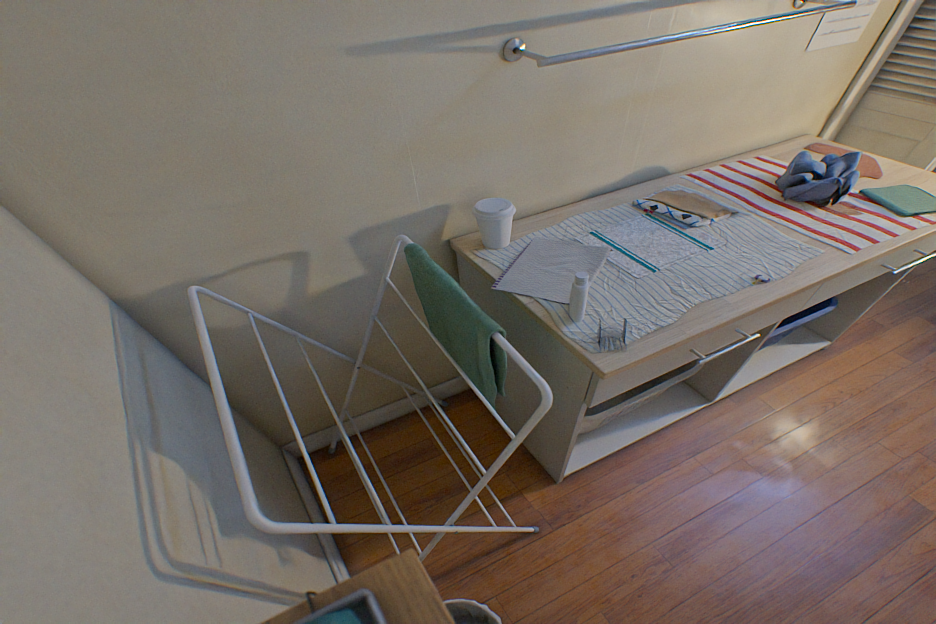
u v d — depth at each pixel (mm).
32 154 658
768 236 1115
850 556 1312
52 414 519
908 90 1403
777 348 1807
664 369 1022
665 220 1176
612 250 1089
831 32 1213
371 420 1631
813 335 1850
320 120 801
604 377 845
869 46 1334
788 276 1008
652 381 1709
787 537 1354
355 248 1048
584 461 1491
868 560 1304
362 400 1539
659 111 1152
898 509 1402
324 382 1371
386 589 533
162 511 618
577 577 1296
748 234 1126
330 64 742
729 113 1278
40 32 572
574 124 1061
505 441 1616
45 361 565
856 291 1639
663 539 1361
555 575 1302
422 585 535
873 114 1497
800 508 1413
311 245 988
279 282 1023
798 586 1263
